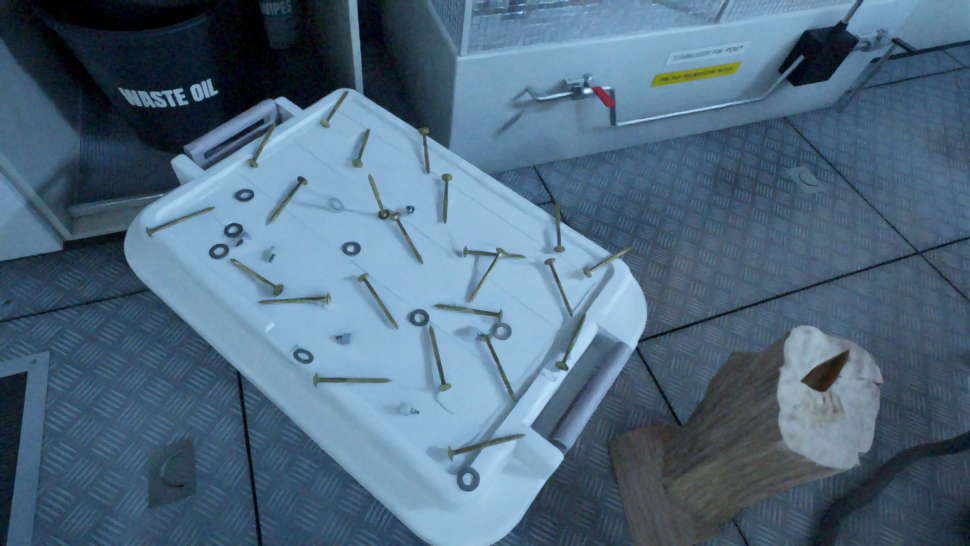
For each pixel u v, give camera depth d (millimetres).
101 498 730
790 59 1182
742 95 1246
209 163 670
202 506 736
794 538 794
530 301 584
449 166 686
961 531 828
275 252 571
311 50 1193
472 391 518
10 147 740
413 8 1057
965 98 1517
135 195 892
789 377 492
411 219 632
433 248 611
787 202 1206
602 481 811
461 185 669
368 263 590
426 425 493
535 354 547
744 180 1234
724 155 1277
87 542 700
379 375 517
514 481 508
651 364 935
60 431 773
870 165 1311
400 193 653
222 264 568
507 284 593
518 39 913
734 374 639
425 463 467
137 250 610
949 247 1175
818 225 1174
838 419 489
